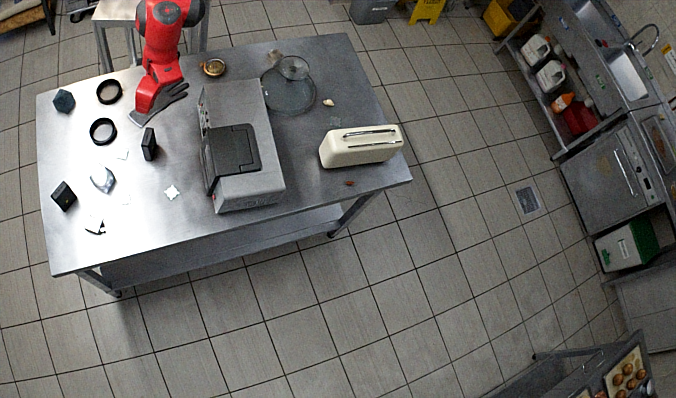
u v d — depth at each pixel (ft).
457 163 9.157
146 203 4.148
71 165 4.011
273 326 6.900
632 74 8.354
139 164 4.264
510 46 10.307
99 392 5.577
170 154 4.408
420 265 8.053
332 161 4.620
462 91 9.999
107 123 4.301
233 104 4.295
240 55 5.101
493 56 10.890
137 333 6.173
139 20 2.861
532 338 8.178
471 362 7.622
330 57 5.471
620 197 8.222
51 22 7.098
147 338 6.198
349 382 6.898
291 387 6.599
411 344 7.443
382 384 7.028
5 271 5.674
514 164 9.667
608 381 4.949
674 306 7.539
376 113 5.347
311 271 7.430
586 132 9.785
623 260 8.690
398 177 5.104
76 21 7.692
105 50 5.257
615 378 4.891
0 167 6.226
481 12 11.537
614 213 8.469
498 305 8.226
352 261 7.706
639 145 7.448
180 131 4.532
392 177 5.080
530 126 10.322
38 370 5.305
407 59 9.851
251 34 8.868
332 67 5.419
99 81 4.436
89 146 4.148
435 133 9.273
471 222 8.726
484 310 8.098
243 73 5.019
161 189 4.248
